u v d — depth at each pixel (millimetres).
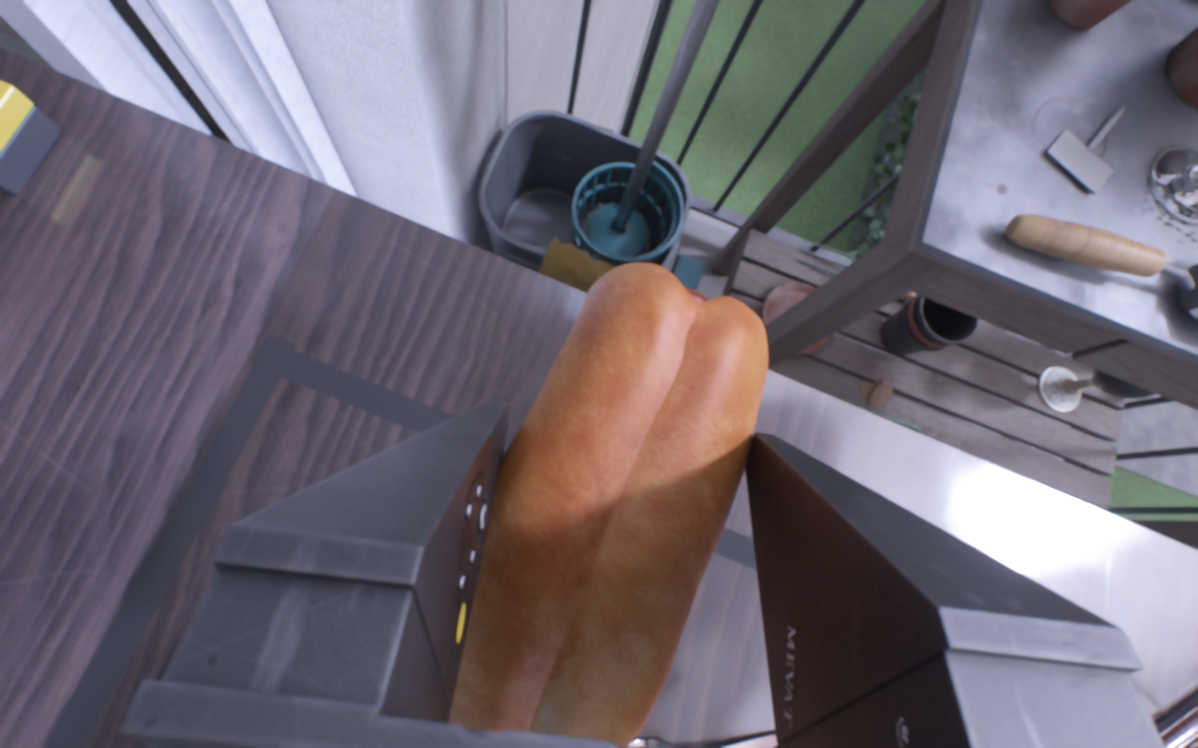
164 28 682
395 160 896
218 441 478
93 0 652
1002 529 546
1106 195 502
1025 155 500
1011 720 74
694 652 492
